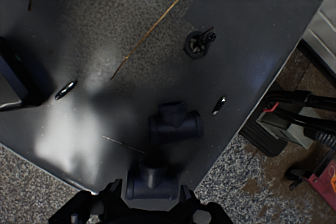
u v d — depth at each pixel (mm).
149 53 255
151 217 104
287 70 878
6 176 739
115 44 246
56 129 252
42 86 239
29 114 242
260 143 845
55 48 235
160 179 253
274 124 737
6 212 761
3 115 236
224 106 289
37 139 249
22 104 190
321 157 1006
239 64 281
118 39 246
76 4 230
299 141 672
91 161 267
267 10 274
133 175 253
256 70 288
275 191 983
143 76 260
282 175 973
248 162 921
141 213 155
